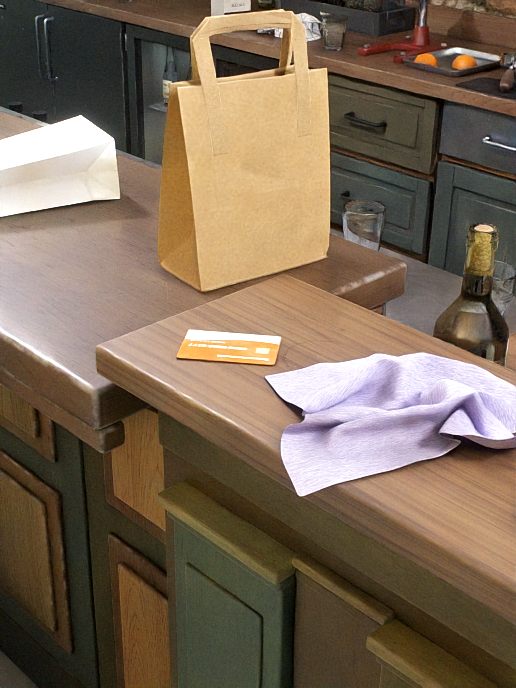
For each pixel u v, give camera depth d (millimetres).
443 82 2942
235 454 823
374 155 3215
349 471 756
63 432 1689
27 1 4272
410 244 3222
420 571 813
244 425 813
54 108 4374
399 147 3143
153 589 1606
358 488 742
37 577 1900
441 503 727
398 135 3126
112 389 970
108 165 1388
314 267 1215
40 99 4430
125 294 1141
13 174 1339
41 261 1218
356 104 3207
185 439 995
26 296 1133
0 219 1335
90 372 986
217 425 828
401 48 3300
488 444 768
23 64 4440
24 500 1837
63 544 1811
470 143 2945
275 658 975
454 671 809
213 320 975
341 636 912
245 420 820
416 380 850
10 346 1046
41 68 4351
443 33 3532
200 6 3939
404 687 849
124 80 3979
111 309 1107
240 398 850
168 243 1192
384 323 976
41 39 4284
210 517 977
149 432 1464
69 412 1002
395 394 822
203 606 1032
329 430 802
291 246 1201
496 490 742
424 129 3046
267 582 933
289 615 957
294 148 1165
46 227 1313
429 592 813
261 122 1133
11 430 1807
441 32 3537
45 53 4295
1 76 4598
